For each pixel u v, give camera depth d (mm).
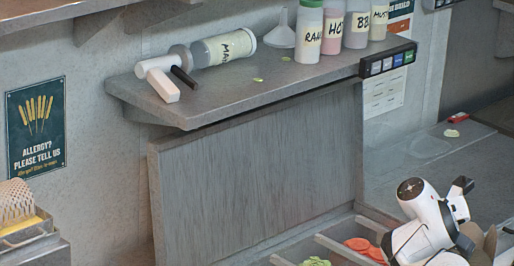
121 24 2674
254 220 2954
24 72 2514
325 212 3191
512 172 3467
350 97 3133
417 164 3484
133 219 2932
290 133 2985
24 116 2552
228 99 2618
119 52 2700
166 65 2671
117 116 2767
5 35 2441
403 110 3670
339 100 3102
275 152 2958
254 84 2711
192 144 2739
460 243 2653
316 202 3121
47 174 2666
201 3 2455
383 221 3203
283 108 2946
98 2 2312
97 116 2720
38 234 2135
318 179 3107
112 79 2693
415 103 3708
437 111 3824
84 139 2714
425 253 2495
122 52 2707
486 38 3892
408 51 2988
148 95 2615
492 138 3696
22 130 2562
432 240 2482
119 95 2664
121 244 2931
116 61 2703
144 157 2883
